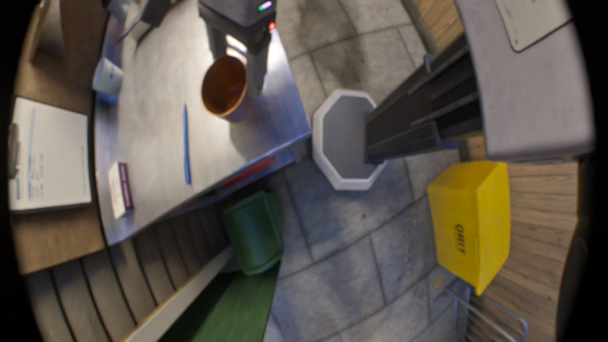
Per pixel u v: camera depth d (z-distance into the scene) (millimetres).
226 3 126
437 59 335
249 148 308
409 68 1226
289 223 1197
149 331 286
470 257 741
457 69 268
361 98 964
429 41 1138
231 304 745
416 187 1199
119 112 313
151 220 304
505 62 60
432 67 362
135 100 313
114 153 310
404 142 542
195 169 307
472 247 720
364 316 1172
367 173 952
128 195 292
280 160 983
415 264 1181
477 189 640
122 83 316
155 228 509
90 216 206
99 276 194
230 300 783
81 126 191
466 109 257
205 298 827
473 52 98
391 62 1227
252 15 132
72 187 147
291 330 1171
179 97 312
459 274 865
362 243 1190
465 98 250
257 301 739
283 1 1246
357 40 1232
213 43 198
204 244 808
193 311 697
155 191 306
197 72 313
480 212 634
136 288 318
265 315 626
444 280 1171
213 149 308
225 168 307
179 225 662
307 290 1182
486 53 81
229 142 308
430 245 1184
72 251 114
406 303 1170
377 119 777
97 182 247
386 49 1231
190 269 631
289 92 310
